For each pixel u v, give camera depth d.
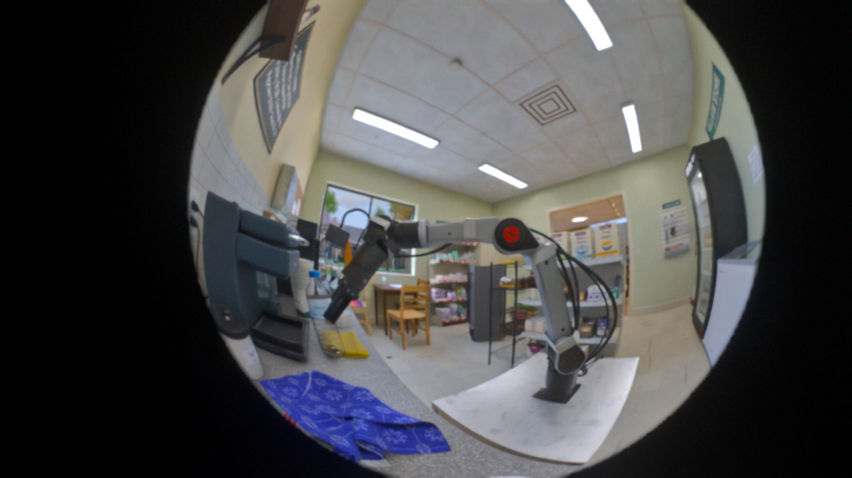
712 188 0.693
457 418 0.183
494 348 2.042
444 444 0.073
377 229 0.353
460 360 1.677
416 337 2.276
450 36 1.146
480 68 1.489
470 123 2.266
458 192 4.483
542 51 1.241
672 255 1.841
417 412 0.143
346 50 1.048
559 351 0.252
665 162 2.187
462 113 2.094
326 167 2.553
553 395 0.223
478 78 1.603
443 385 1.113
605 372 0.260
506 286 1.809
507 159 3.072
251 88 0.170
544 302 0.317
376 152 2.800
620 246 1.364
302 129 1.123
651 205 2.352
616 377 0.214
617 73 1.234
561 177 3.625
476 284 2.534
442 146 2.741
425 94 1.784
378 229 0.353
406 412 0.136
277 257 0.190
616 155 2.667
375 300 2.580
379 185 3.229
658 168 2.303
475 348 2.051
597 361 0.336
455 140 2.607
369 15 0.781
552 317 0.293
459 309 3.290
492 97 1.848
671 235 1.932
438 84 1.666
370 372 0.230
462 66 1.464
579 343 1.187
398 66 1.390
